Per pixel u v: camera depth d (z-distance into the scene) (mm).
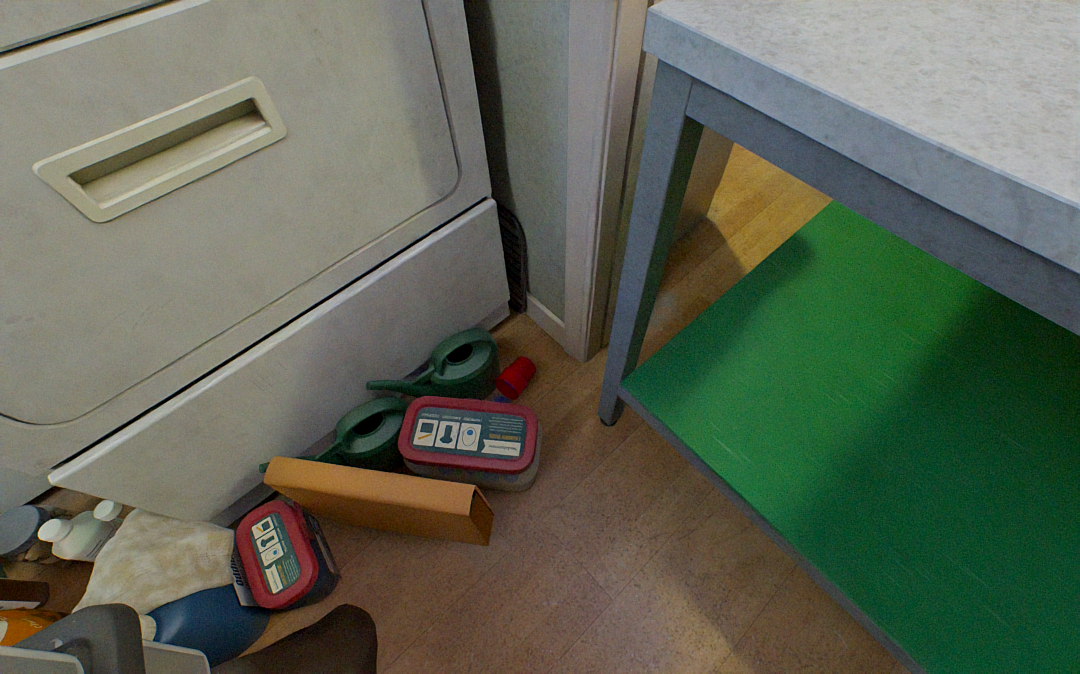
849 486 743
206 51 446
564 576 897
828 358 860
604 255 829
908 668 659
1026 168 261
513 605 874
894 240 1001
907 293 930
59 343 518
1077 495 729
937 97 296
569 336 1076
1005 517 715
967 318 897
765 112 342
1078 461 755
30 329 492
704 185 1208
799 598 868
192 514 818
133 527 748
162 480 725
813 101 312
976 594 664
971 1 354
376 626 862
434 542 934
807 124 324
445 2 572
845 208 1053
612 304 1006
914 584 671
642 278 605
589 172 676
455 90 660
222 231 559
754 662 820
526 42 625
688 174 490
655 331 1172
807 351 869
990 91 297
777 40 336
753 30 343
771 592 874
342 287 780
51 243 459
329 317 750
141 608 674
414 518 802
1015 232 271
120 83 421
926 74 309
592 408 1072
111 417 616
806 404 815
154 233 512
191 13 423
